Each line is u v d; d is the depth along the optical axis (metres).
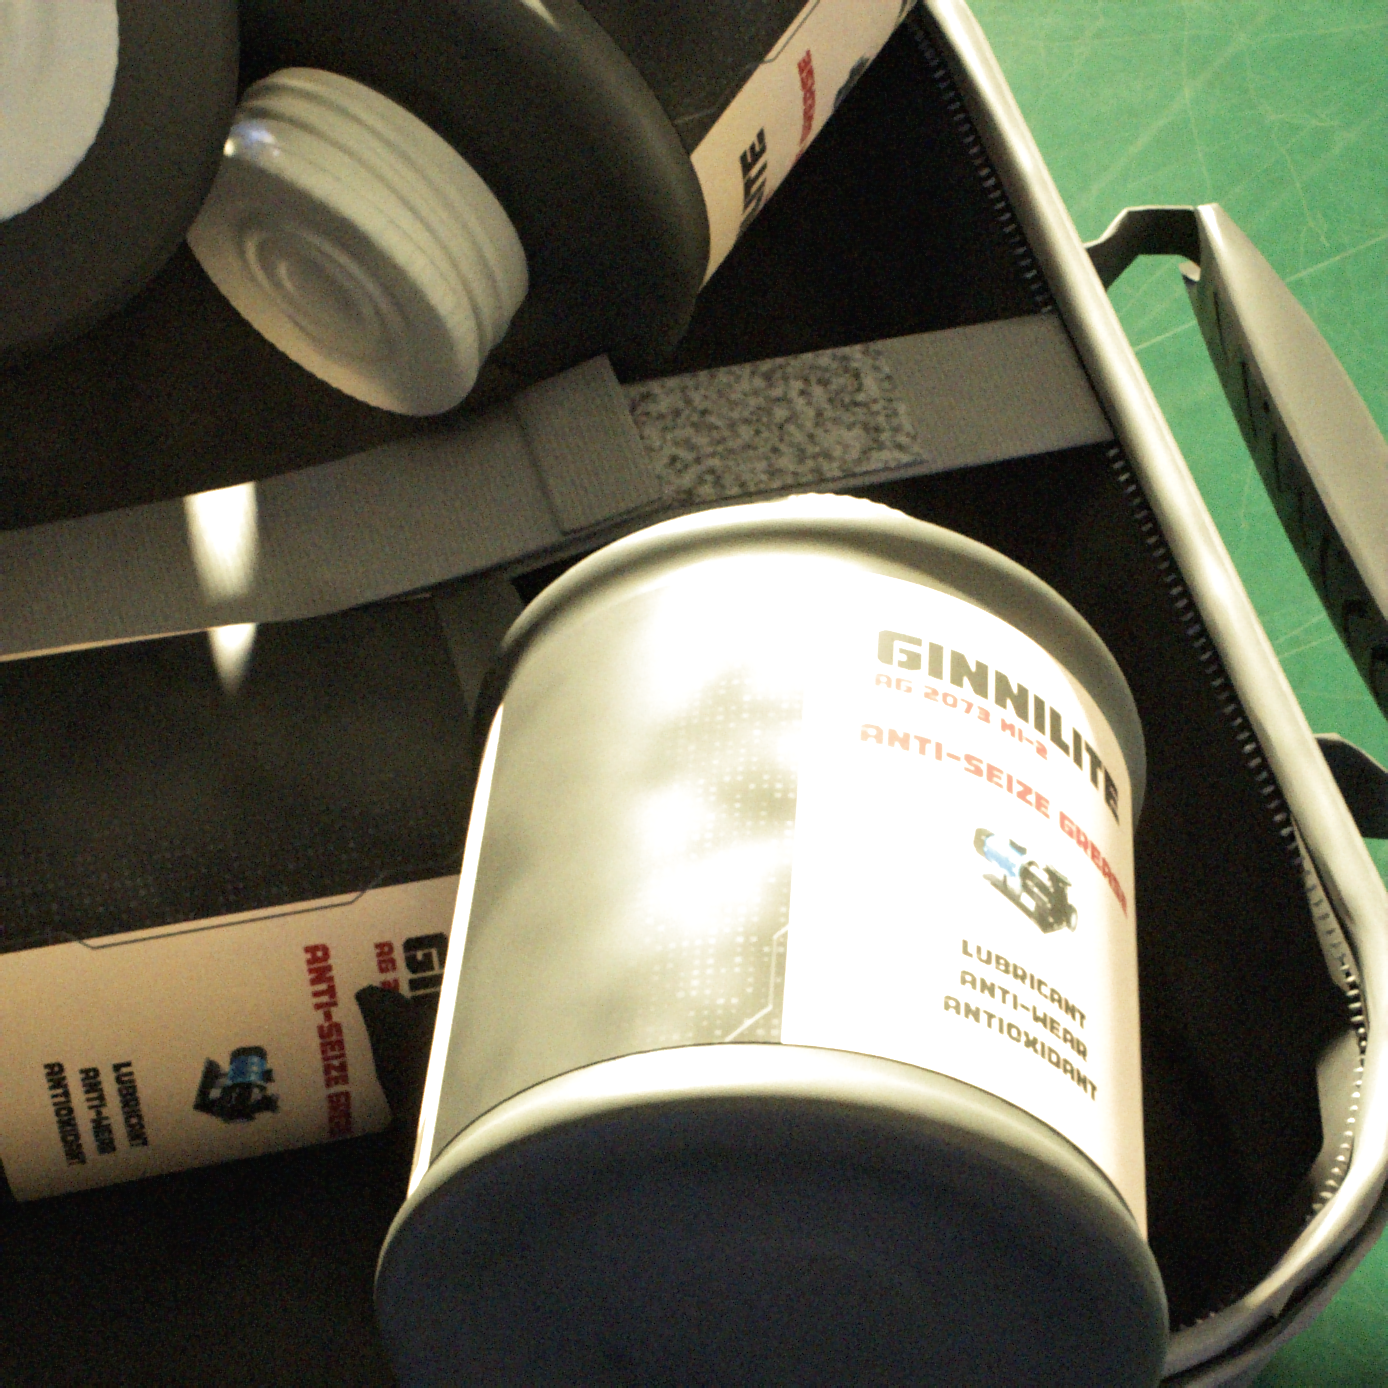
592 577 0.360
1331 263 0.591
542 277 0.426
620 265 0.416
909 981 0.311
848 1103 0.296
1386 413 0.575
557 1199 0.310
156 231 0.386
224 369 0.544
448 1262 0.317
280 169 0.396
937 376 0.451
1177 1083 0.481
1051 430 0.450
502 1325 0.331
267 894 0.409
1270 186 0.598
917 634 0.347
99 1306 0.464
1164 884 0.469
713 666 0.341
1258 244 0.591
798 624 0.344
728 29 0.408
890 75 0.504
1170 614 0.448
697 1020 0.305
